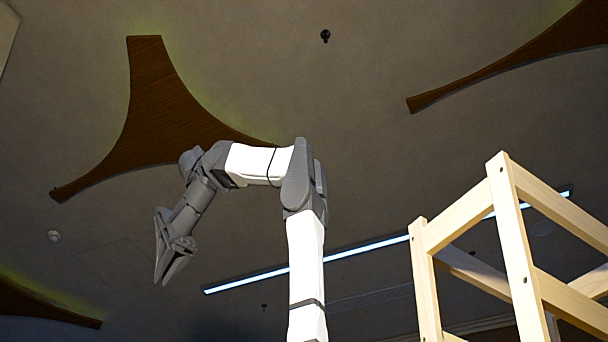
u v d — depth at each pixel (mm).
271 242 4627
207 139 3589
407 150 3809
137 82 3244
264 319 5630
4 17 2939
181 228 1188
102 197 4199
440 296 5271
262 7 2996
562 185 4071
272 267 4894
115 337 5945
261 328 5776
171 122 3479
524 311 821
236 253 4750
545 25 3072
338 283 5106
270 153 1105
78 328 5793
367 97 3461
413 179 4031
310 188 992
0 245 4674
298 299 920
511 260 865
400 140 3738
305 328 880
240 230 4504
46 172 3991
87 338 5965
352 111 3548
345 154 3841
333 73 3324
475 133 3686
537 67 3284
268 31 3108
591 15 2902
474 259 1167
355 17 3040
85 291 5232
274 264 4875
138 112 3418
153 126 3505
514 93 3431
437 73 3320
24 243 4651
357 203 4240
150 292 5242
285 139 3736
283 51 3208
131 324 5723
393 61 3257
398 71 3311
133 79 3228
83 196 4190
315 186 1064
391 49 3194
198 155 1233
